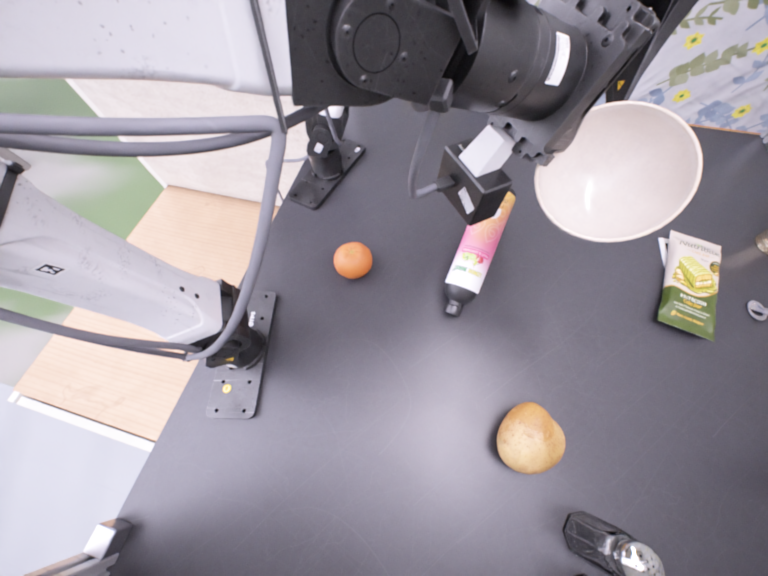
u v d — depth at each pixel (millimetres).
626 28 172
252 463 394
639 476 372
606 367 431
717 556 336
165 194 1626
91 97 1211
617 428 396
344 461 391
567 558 340
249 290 196
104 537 343
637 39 173
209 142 161
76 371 1215
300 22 113
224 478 388
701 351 435
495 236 439
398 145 649
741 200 551
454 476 380
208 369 451
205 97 1065
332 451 397
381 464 388
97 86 1151
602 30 180
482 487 373
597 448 387
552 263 508
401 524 360
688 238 502
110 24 105
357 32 116
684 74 572
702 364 427
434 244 534
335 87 137
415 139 655
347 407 420
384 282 504
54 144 129
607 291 482
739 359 428
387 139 658
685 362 429
